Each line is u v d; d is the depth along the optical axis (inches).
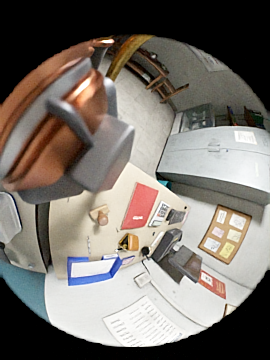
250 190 11.15
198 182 34.99
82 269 8.25
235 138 14.52
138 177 11.12
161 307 6.12
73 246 7.79
